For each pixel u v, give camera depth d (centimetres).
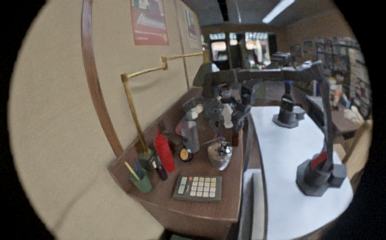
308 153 41.9
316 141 45.9
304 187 28.0
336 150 62.1
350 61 69.2
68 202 19.7
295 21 312.0
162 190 45.8
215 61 667.2
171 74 92.9
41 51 13.0
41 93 16.6
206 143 70.8
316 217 14.5
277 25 455.2
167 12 80.8
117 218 38.2
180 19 105.0
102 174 37.8
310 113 125.9
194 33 147.1
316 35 214.4
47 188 13.8
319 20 155.0
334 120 68.1
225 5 284.2
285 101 67.4
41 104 16.9
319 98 114.9
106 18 34.5
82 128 32.1
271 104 198.2
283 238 15.8
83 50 29.0
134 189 46.3
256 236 51.6
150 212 56.6
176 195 40.6
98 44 34.9
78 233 16.0
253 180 101.5
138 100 60.6
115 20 39.4
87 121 34.2
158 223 67.3
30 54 8.7
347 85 105.3
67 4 14.0
